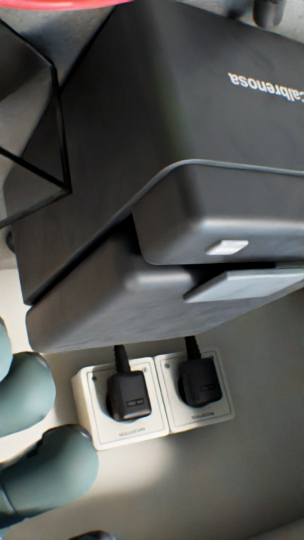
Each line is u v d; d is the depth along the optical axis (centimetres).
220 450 58.1
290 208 22.8
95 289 25.6
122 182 23.2
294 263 29.4
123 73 23.0
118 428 50.4
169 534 52.5
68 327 28.9
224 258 24.1
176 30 23.0
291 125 24.9
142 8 22.6
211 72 23.1
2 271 55.5
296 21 28.2
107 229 25.2
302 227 23.1
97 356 56.3
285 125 24.7
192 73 22.4
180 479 55.1
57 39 25.6
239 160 21.9
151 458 54.7
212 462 57.2
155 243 21.8
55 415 52.4
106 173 24.4
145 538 51.4
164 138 20.8
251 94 24.1
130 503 52.1
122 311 27.0
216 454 57.7
